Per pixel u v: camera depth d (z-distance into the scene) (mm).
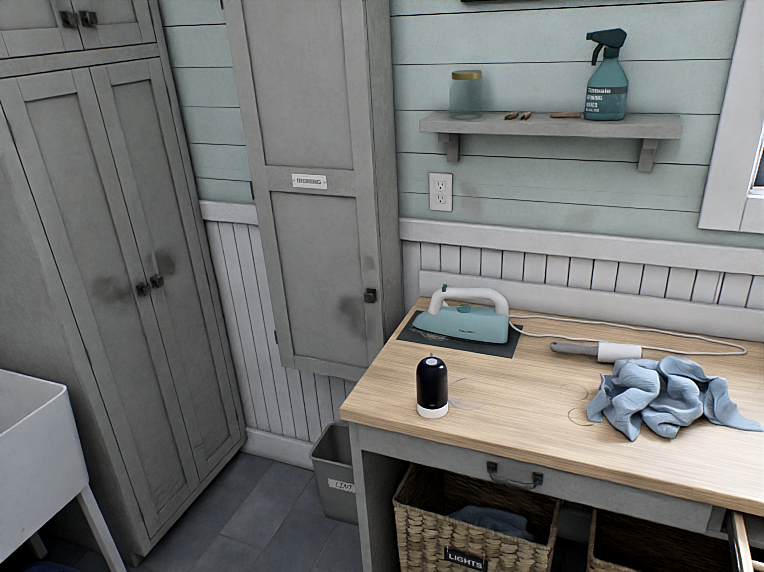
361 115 1467
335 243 1681
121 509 1903
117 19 1620
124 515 1913
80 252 1601
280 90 1530
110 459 1789
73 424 1627
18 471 1484
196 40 1766
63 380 1690
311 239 1707
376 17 1422
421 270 1812
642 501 1160
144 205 1797
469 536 1510
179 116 1880
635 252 1530
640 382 1250
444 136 1500
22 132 1397
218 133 1887
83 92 1539
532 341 1573
